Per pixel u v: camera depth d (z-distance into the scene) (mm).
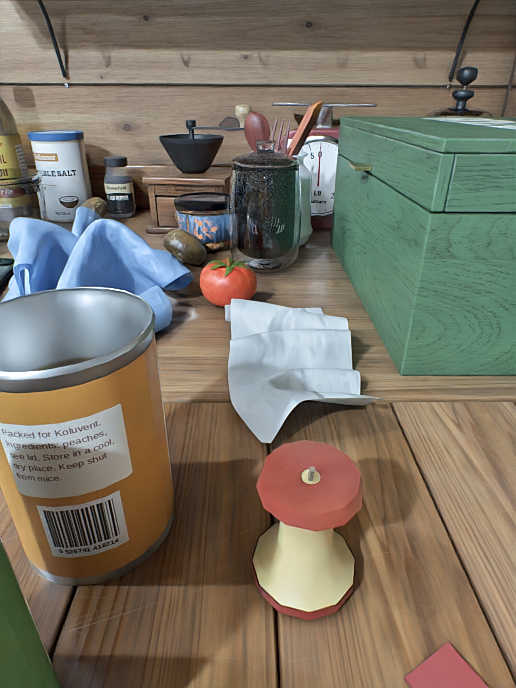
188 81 782
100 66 770
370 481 252
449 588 197
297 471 178
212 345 389
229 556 210
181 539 218
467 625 183
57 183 739
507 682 165
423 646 176
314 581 183
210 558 209
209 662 171
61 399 152
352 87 793
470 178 278
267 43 756
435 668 168
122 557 197
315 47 760
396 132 356
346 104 631
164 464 207
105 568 195
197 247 544
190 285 513
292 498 165
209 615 186
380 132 400
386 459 267
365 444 279
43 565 195
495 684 165
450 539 220
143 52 761
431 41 757
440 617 186
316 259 598
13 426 155
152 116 807
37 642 132
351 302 473
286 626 182
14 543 216
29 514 178
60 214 763
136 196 852
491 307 320
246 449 274
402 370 345
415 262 314
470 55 767
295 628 182
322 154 679
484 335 331
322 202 711
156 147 831
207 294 443
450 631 181
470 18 705
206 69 773
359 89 790
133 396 171
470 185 280
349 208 529
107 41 753
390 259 371
